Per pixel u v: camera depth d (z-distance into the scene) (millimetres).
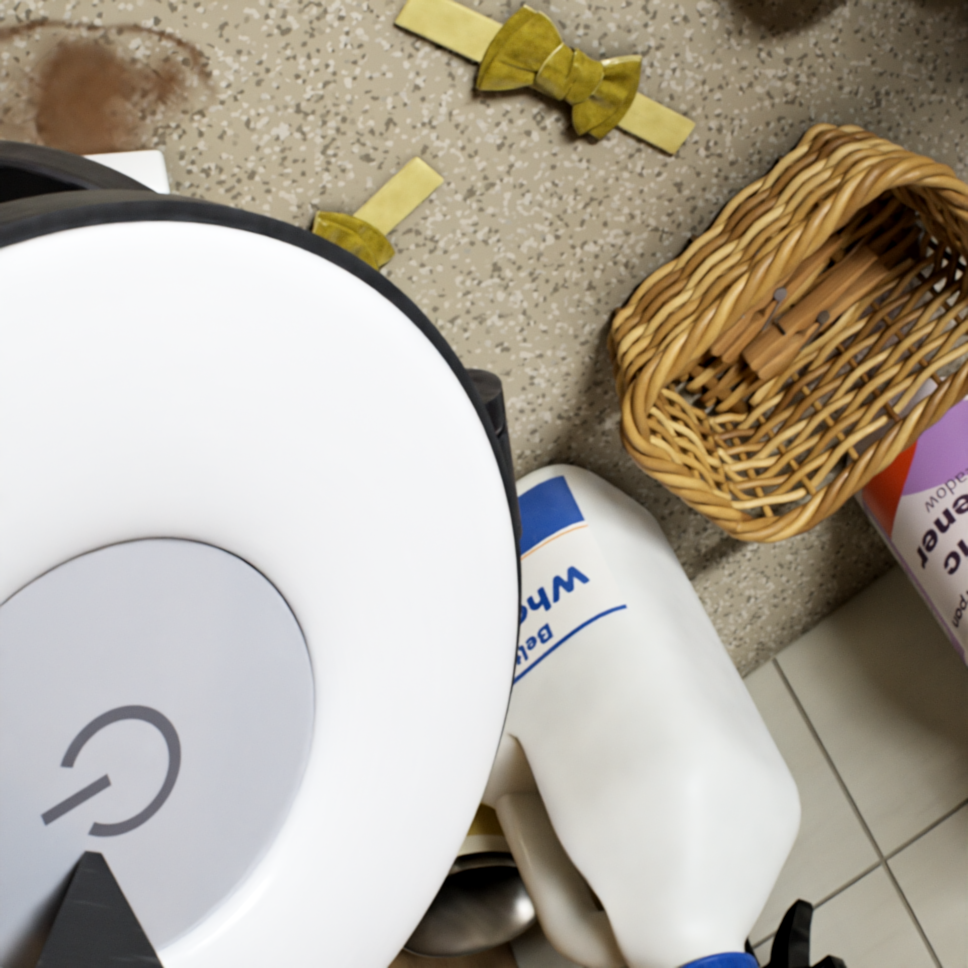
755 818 530
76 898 113
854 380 626
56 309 106
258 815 140
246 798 138
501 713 158
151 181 484
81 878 118
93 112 488
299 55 498
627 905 518
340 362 126
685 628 589
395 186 539
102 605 121
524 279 585
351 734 142
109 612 121
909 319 618
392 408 132
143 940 107
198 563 127
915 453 650
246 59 493
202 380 116
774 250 530
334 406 127
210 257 115
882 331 627
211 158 514
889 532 661
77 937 105
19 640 115
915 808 682
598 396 633
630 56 529
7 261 104
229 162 517
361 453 131
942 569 619
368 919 149
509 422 629
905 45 562
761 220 552
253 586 132
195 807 134
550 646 581
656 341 561
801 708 753
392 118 524
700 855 513
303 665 139
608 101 533
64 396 107
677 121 554
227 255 117
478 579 147
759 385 646
